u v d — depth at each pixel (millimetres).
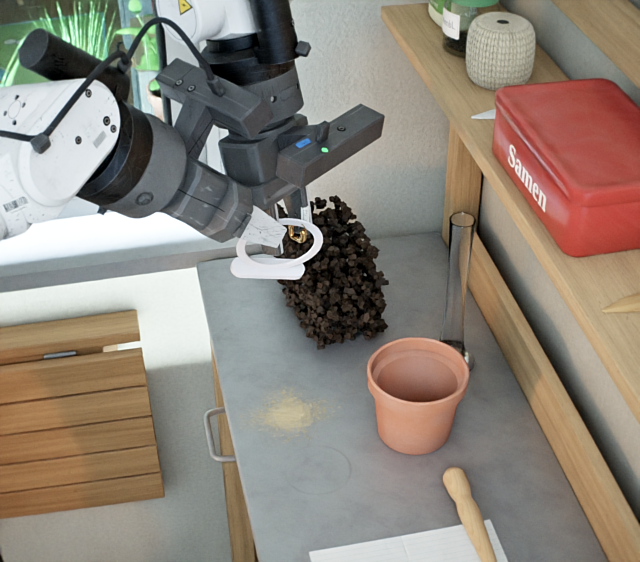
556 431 1275
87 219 1667
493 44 1129
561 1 1115
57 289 1657
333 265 1415
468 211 1590
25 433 1713
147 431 1762
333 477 1262
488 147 1067
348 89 1552
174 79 948
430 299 1531
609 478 1159
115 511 1988
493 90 1168
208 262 1605
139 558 2084
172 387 1828
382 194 1677
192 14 915
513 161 1000
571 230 900
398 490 1244
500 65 1140
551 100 1005
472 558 1161
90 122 788
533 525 1197
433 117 1611
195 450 1931
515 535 1186
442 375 1310
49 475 1778
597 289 881
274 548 1177
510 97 1008
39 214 769
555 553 1164
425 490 1244
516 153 990
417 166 1659
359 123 986
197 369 1816
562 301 1329
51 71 813
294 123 1016
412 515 1213
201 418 1886
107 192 854
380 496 1237
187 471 1960
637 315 854
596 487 1169
